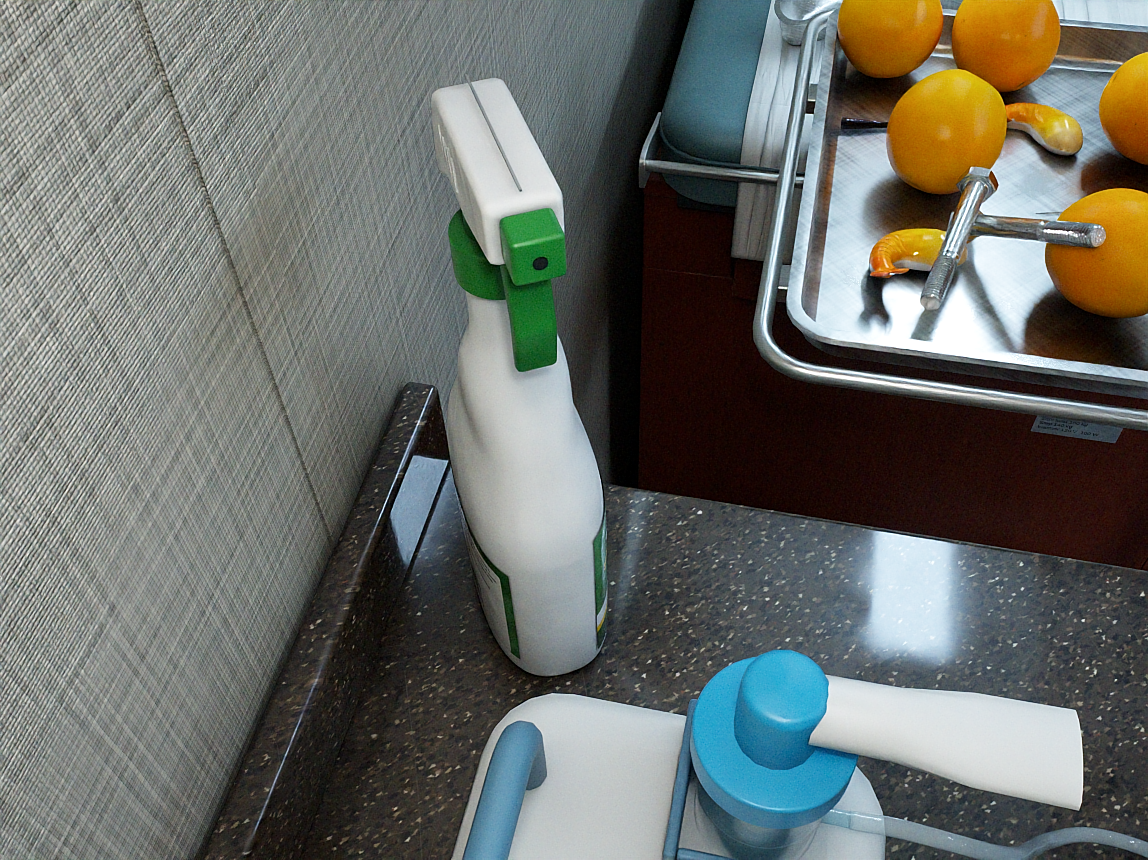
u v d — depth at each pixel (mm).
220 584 394
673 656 515
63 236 280
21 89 257
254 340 391
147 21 299
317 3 400
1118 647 511
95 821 336
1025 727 288
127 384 318
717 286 1113
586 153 940
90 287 294
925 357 551
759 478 1334
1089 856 451
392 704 503
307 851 462
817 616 526
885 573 540
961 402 538
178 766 383
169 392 341
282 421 424
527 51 699
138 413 326
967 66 694
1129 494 1212
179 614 368
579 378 1076
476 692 506
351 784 480
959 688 500
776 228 616
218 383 370
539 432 408
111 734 338
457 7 553
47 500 290
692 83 951
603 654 516
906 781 473
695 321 1157
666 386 1245
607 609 505
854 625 522
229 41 344
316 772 461
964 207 593
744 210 955
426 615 532
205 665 392
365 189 471
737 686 323
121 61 292
